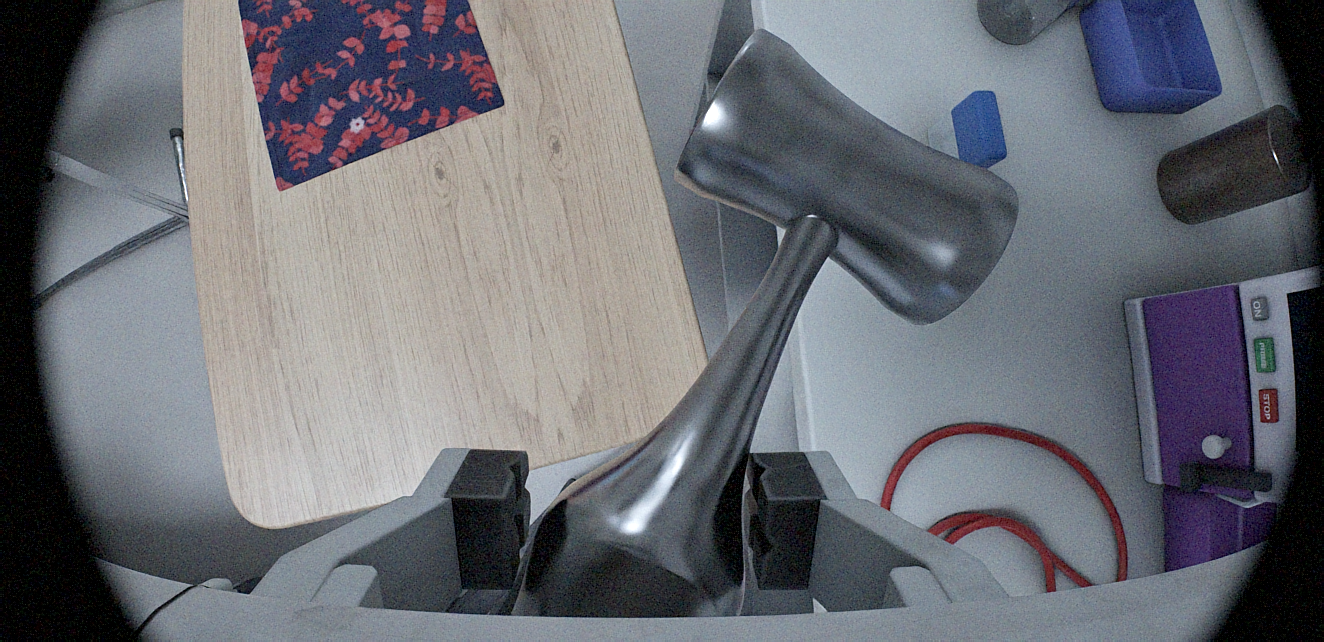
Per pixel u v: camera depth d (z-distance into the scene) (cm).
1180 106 43.8
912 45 44.7
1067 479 40.5
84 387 116.3
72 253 120.5
